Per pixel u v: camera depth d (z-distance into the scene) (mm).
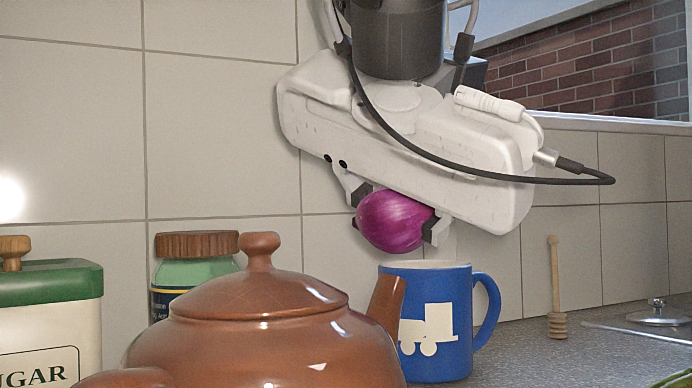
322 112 449
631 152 869
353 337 245
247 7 587
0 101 482
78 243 508
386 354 253
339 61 445
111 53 525
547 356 575
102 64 521
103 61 521
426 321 492
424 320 492
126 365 243
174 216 548
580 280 810
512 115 358
